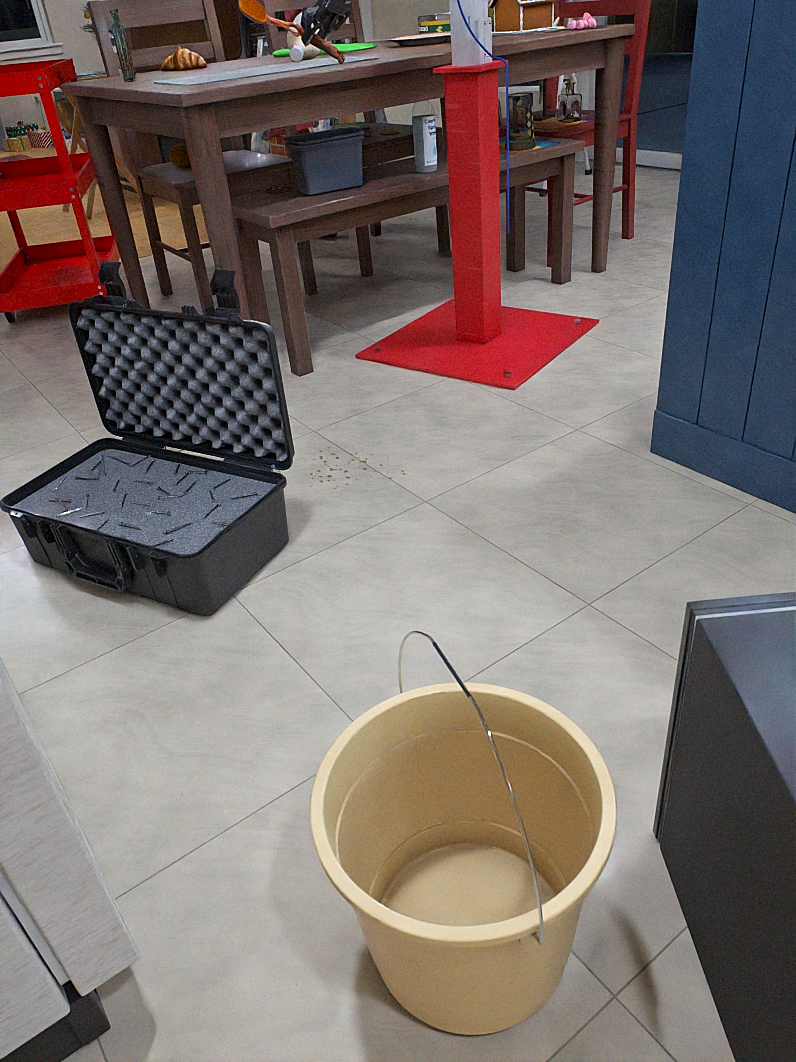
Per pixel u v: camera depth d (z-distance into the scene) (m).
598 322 2.439
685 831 0.869
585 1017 0.830
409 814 0.940
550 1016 0.834
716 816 0.769
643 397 2.005
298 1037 0.837
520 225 2.859
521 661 1.269
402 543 1.566
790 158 1.288
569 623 1.333
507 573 1.459
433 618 1.373
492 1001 0.754
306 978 0.887
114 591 1.516
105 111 2.283
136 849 1.043
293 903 0.962
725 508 1.572
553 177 2.618
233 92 1.824
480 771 0.925
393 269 3.102
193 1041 0.843
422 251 3.278
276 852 1.022
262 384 1.477
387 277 3.023
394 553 1.541
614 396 2.023
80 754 1.186
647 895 0.933
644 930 0.900
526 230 3.411
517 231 2.862
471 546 1.539
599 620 1.333
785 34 1.221
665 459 1.746
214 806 1.089
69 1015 0.802
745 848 0.703
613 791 0.748
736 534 1.499
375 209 2.236
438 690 0.874
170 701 1.261
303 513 1.688
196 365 1.523
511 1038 0.820
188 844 1.042
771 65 1.255
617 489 1.662
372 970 0.888
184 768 1.148
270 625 1.394
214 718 1.223
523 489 1.693
